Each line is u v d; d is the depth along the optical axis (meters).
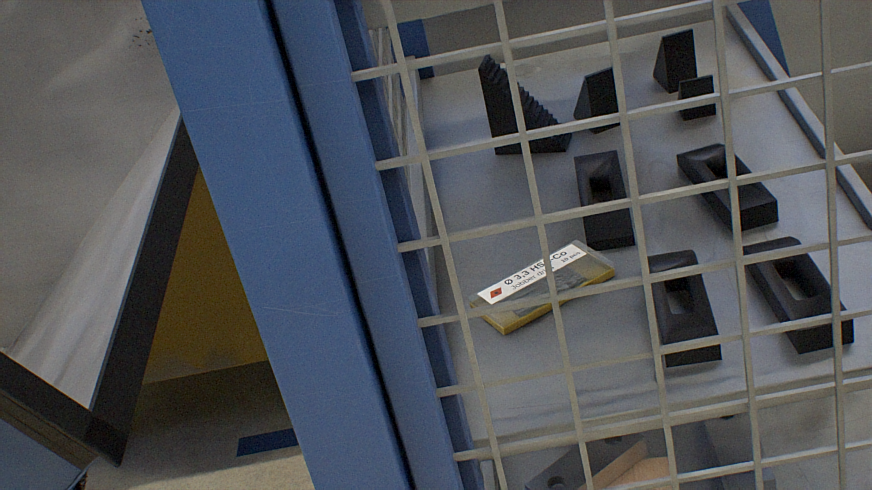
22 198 1.747
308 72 0.565
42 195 1.747
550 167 1.102
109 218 1.658
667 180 1.043
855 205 0.951
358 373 0.643
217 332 2.113
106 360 1.014
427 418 0.678
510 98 1.102
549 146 1.120
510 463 1.281
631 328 0.881
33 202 1.752
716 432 1.223
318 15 0.550
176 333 2.109
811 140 1.046
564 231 1.007
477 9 1.363
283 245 0.599
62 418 0.924
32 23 1.610
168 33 0.538
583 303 0.918
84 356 1.246
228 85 0.552
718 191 0.975
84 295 1.476
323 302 0.618
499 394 0.847
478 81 1.287
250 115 0.561
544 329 0.900
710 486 1.197
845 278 0.881
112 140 1.707
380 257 0.620
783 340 0.836
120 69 1.652
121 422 0.974
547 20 1.375
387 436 0.668
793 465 1.199
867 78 1.435
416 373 0.661
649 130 1.124
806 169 0.621
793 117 1.092
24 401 0.904
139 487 2.141
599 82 1.114
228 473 2.125
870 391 1.265
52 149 1.709
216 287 2.064
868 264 0.889
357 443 0.669
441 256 1.012
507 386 0.853
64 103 1.673
